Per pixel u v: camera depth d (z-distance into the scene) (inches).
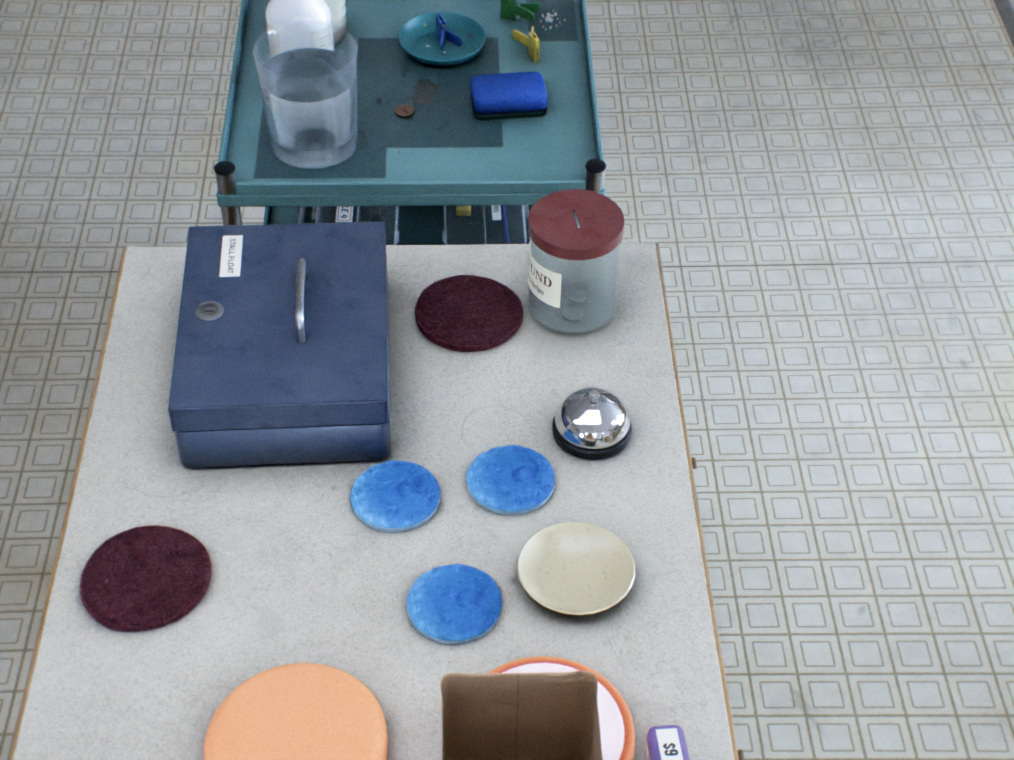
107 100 144.97
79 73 147.80
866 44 152.59
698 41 152.94
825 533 110.15
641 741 57.15
